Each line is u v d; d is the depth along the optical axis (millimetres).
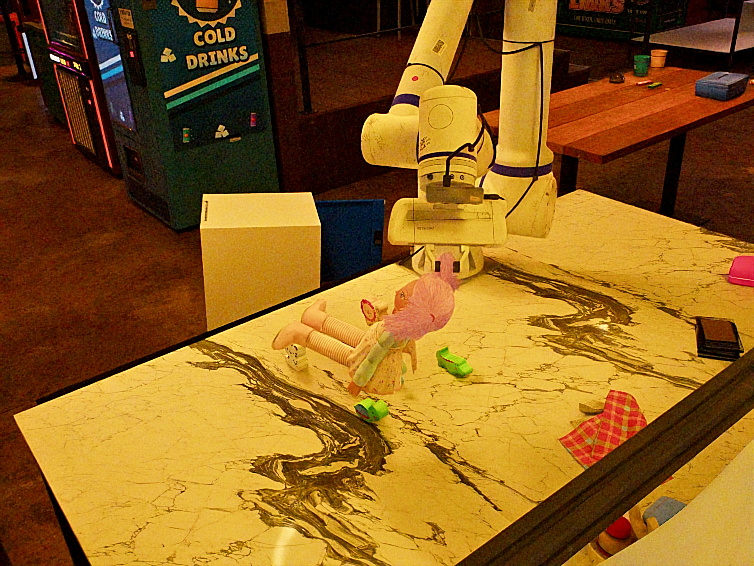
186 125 4008
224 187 4297
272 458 1342
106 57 4162
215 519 1215
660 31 8515
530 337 1664
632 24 7748
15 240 4284
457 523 1183
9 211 4711
